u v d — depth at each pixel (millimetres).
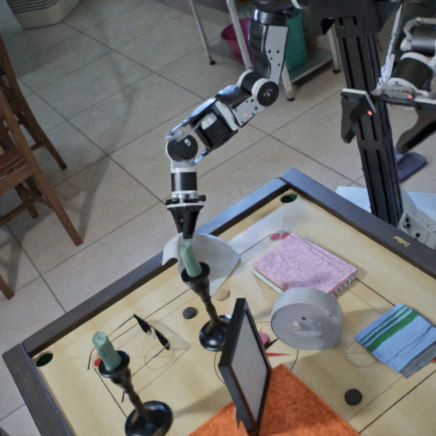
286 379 1267
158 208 3015
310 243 1512
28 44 5197
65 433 1297
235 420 1185
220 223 1664
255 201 1693
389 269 1414
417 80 989
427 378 1189
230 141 3279
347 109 1032
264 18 1424
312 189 1665
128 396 1226
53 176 3505
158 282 1589
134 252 2818
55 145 3768
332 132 3090
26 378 1441
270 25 1428
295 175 1730
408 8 1228
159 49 4400
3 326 2688
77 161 3556
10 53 5155
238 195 2920
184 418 1270
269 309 1423
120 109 3885
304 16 3537
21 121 3679
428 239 1709
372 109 1041
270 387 1264
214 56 4079
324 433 1158
